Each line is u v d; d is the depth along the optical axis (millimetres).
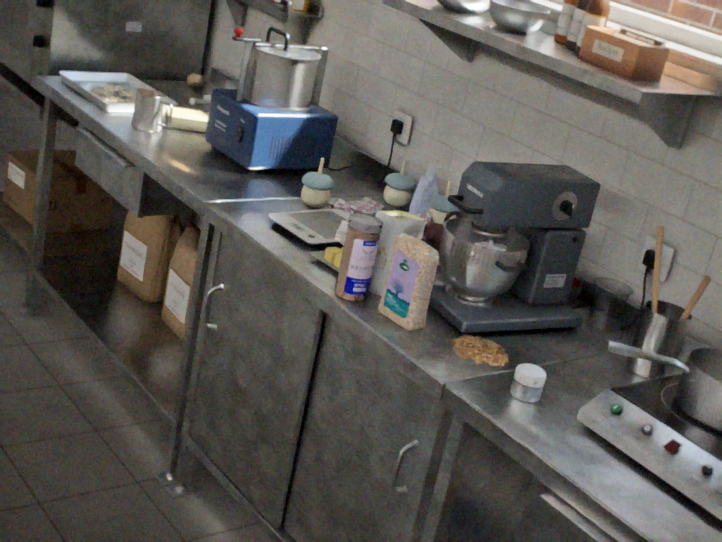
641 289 2643
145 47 3978
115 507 3083
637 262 2647
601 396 2132
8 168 4427
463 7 2793
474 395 2160
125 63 3958
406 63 3268
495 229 2449
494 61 2978
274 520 2800
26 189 4322
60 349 3862
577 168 2774
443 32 2955
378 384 2450
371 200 3150
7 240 4646
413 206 3118
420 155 3248
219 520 3125
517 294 2603
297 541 2762
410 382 2361
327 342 2595
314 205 3007
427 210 3115
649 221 2610
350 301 2470
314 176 2990
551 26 2784
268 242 2709
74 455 3278
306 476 2708
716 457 1961
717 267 2471
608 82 2319
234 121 3198
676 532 1839
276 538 2787
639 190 2626
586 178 2522
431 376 2215
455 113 3115
